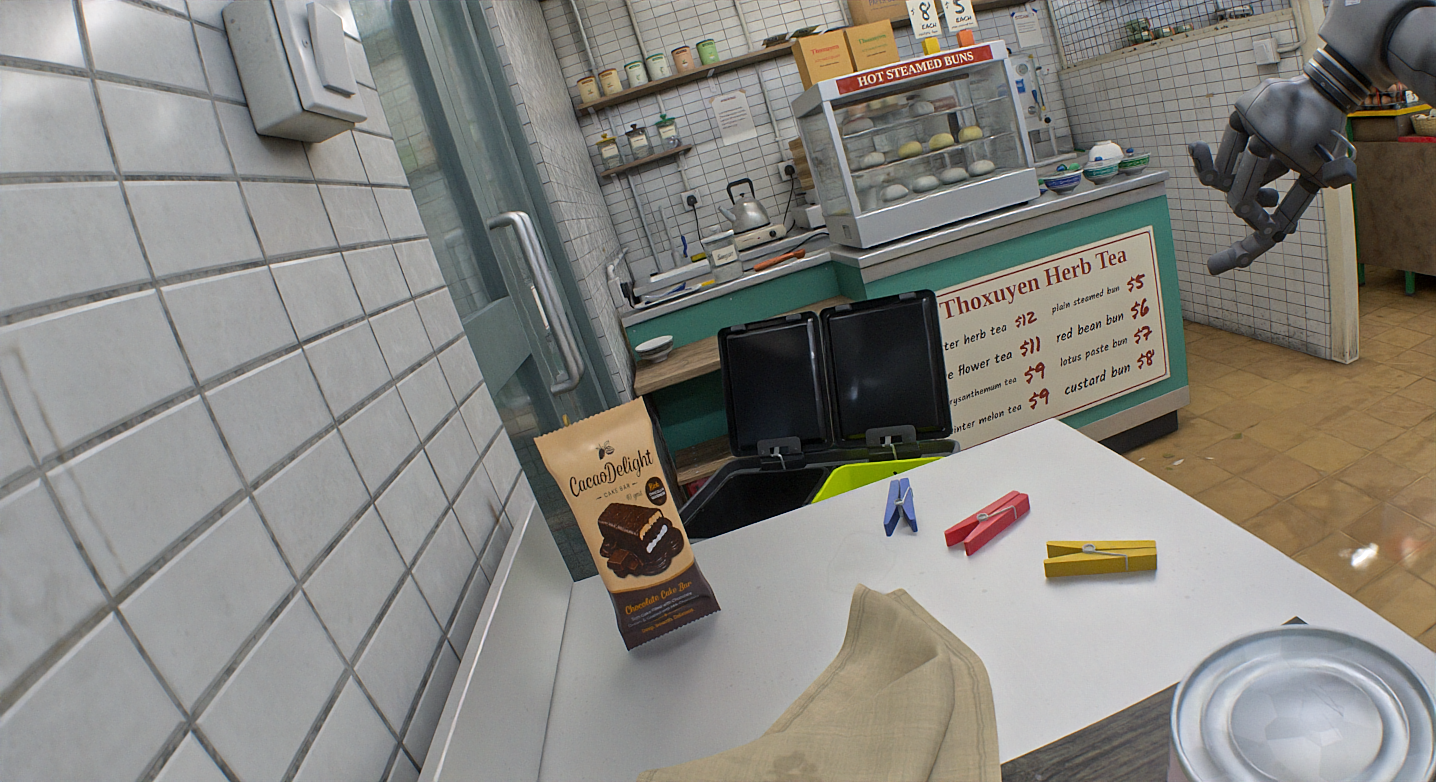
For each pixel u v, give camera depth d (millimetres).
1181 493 461
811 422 1599
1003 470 581
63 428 173
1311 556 1392
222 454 258
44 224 176
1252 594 346
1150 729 294
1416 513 1338
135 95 236
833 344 1563
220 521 245
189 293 260
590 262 1873
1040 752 308
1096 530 459
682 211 3309
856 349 1535
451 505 492
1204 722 179
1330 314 2134
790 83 3188
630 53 3052
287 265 354
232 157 315
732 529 1666
